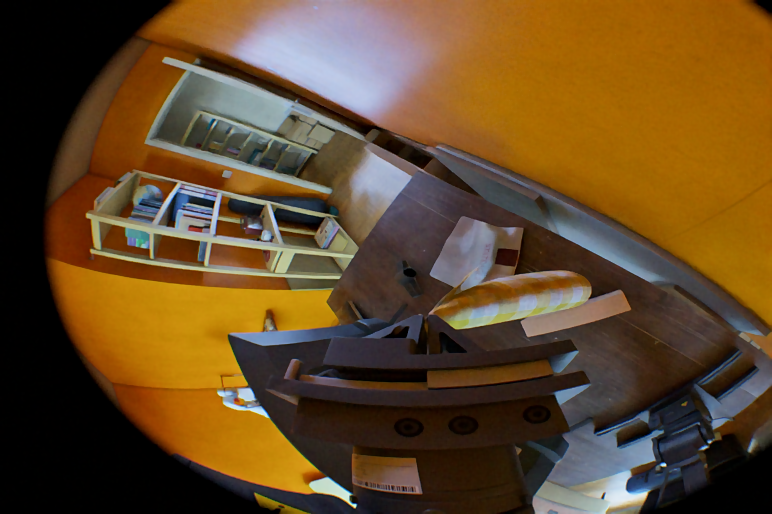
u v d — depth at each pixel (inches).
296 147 119.00
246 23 4.51
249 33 6.39
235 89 67.71
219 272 37.24
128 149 22.23
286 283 53.17
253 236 62.13
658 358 11.54
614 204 13.93
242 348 10.54
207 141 76.41
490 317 6.37
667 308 12.57
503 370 2.58
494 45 4.46
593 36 2.58
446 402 2.01
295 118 105.45
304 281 57.59
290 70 18.40
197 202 40.29
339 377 2.67
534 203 25.26
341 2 3.21
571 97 5.56
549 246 18.29
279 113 96.60
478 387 2.24
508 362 2.64
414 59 7.29
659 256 15.81
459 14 3.34
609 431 9.82
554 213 27.89
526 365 2.64
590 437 10.70
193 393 31.41
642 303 13.66
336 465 4.50
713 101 2.29
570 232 32.53
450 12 3.32
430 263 23.52
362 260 28.90
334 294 30.71
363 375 2.63
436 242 23.76
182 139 58.42
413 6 3.28
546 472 6.64
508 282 8.36
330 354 2.61
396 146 65.67
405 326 4.11
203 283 33.30
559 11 2.19
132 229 17.92
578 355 14.72
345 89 20.07
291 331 15.59
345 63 10.58
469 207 22.85
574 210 21.19
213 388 42.64
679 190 6.61
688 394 8.15
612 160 8.23
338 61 10.49
